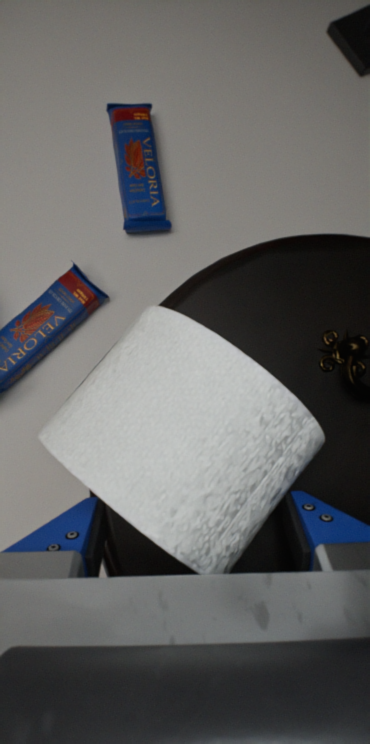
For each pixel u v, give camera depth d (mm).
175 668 64
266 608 89
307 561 125
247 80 436
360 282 198
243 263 197
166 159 417
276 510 180
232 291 194
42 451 369
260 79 437
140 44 437
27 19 436
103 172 412
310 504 137
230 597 92
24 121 417
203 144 422
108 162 414
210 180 416
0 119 416
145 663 65
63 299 367
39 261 395
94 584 96
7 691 61
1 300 388
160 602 91
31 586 96
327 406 188
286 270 197
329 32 446
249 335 191
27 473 366
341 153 428
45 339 362
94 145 416
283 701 58
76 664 65
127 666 65
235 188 416
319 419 187
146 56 435
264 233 410
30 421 373
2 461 366
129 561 174
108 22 440
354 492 183
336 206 418
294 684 60
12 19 435
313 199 418
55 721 57
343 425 187
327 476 183
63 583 97
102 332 388
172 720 57
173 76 432
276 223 412
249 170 420
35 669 64
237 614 88
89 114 421
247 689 60
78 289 368
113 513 177
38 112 419
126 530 176
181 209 410
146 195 385
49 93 423
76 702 59
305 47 446
